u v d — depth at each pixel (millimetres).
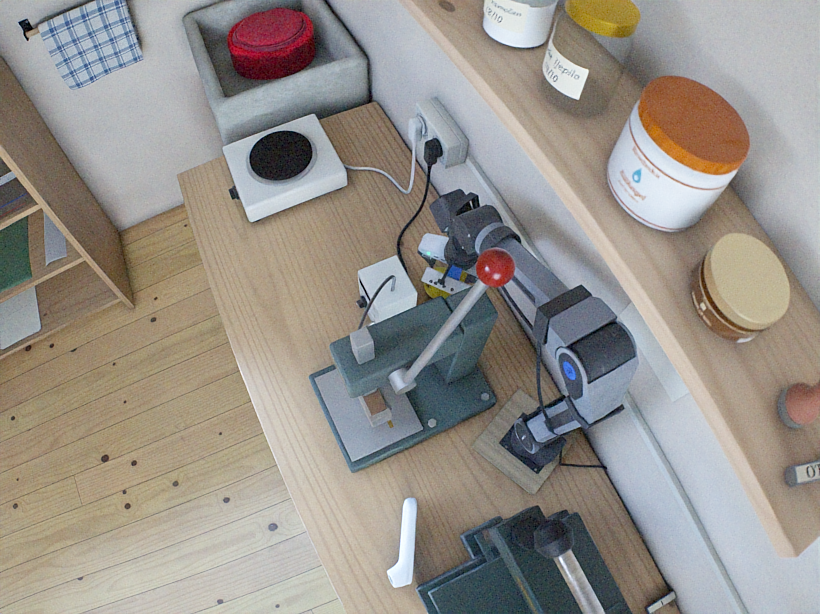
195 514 1569
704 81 432
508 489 942
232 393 1754
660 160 367
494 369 1044
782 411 352
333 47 1374
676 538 785
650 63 487
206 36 1438
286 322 1075
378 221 1186
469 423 996
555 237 829
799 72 332
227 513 1578
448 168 1119
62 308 1758
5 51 1149
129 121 1612
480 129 912
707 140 352
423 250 948
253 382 1017
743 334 366
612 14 389
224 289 1103
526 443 853
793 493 330
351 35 1333
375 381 742
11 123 1122
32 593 1389
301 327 1071
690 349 382
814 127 340
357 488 937
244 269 1125
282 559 1524
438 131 977
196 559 1504
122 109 1555
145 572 1467
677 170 363
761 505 335
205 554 1513
